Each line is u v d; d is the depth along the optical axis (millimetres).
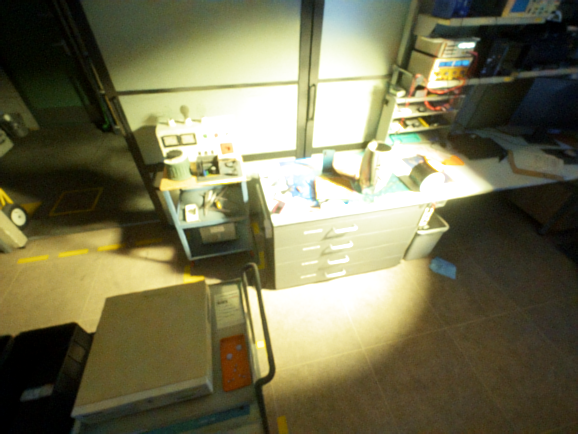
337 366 1607
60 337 1045
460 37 1590
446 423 1406
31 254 2232
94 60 1519
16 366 961
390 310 1878
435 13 1566
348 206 1588
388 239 1862
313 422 1406
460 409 1452
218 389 863
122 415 797
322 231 1647
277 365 1610
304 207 1579
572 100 1978
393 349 1682
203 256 2063
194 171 1722
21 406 947
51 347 1075
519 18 1541
